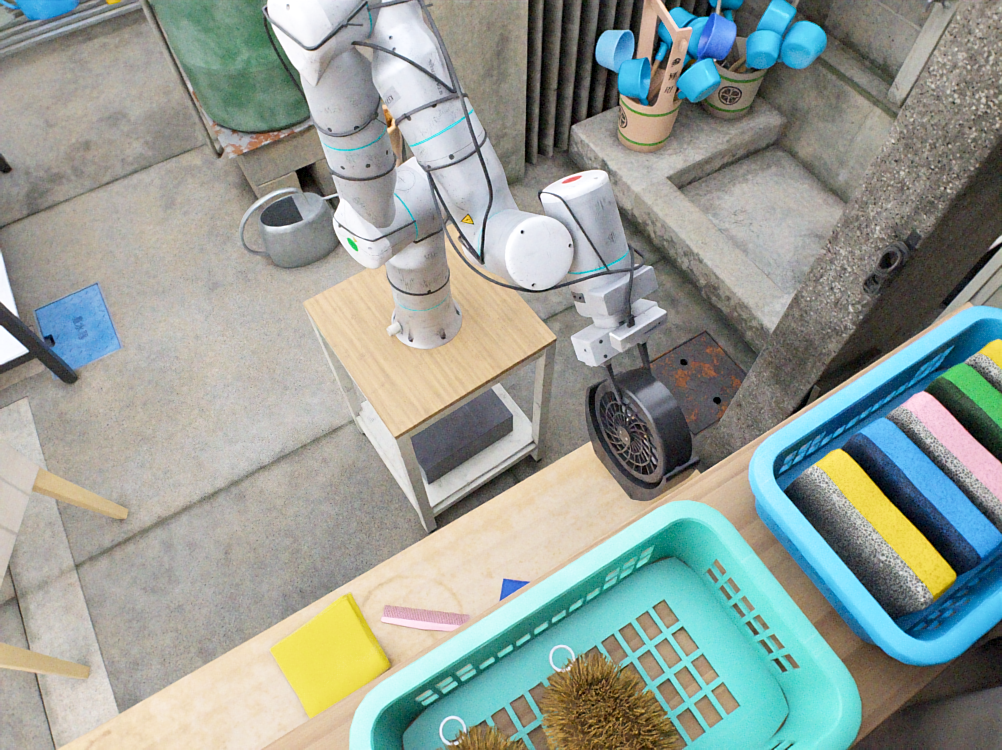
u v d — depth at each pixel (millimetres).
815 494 451
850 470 443
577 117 2650
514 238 895
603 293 939
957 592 462
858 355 1488
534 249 906
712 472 520
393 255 1202
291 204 2449
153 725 1071
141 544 1985
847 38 2387
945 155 963
